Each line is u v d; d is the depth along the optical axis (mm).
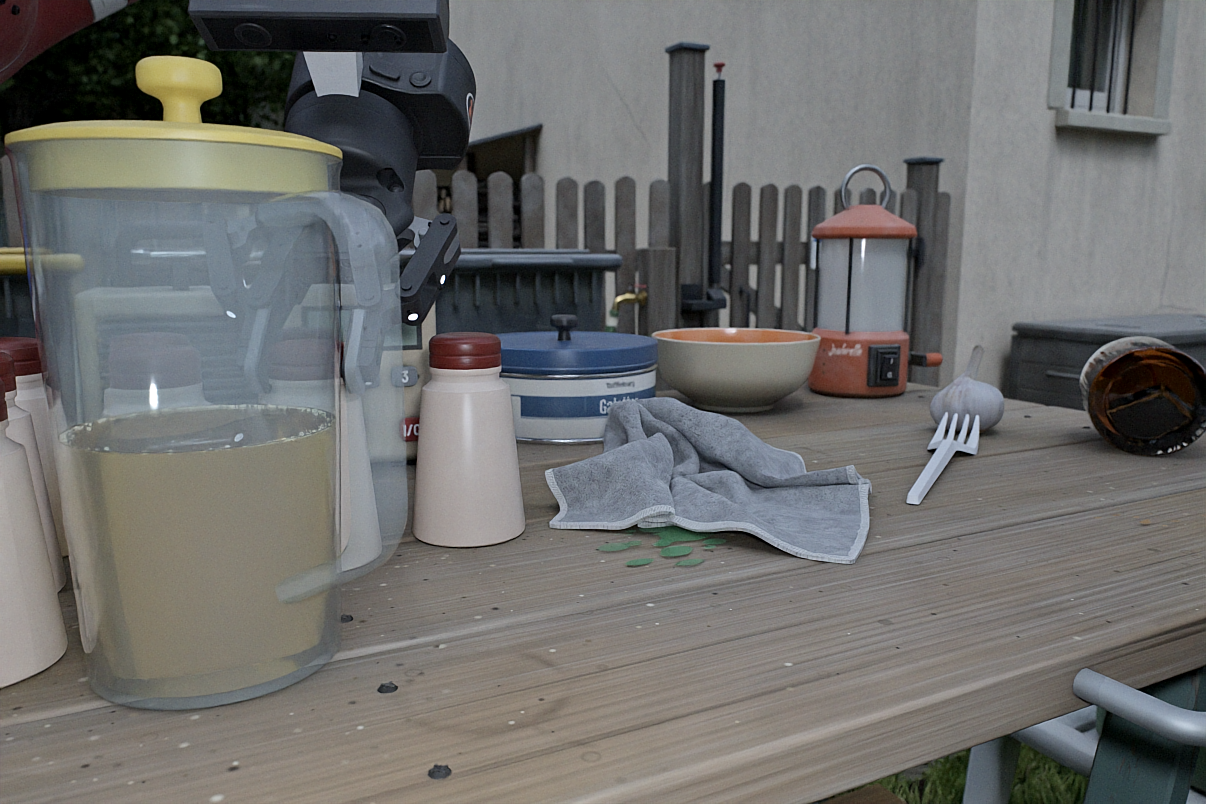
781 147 4654
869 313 952
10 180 2214
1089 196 4018
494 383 487
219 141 279
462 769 276
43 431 454
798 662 348
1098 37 3958
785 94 4597
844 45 4207
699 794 278
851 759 307
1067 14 3780
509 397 494
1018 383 3816
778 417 855
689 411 598
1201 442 749
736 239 3189
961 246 3710
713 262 3121
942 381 3849
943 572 446
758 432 785
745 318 3256
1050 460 684
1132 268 4230
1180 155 4271
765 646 362
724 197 5119
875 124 4075
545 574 442
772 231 3255
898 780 1621
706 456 595
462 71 540
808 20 4408
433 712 310
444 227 483
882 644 364
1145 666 380
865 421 836
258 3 455
